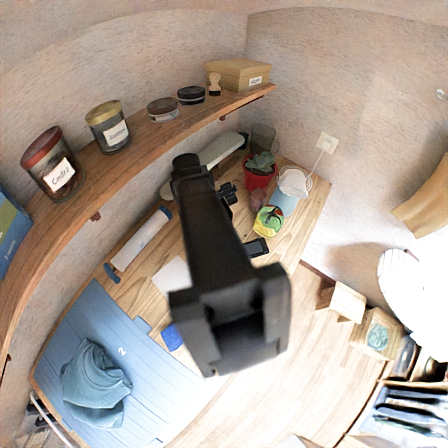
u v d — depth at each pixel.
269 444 0.778
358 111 0.469
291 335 1.239
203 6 0.227
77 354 0.346
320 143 0.672
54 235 0.211
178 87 0.434
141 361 0.419
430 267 0.620
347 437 0.631
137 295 0.516
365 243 0.899
